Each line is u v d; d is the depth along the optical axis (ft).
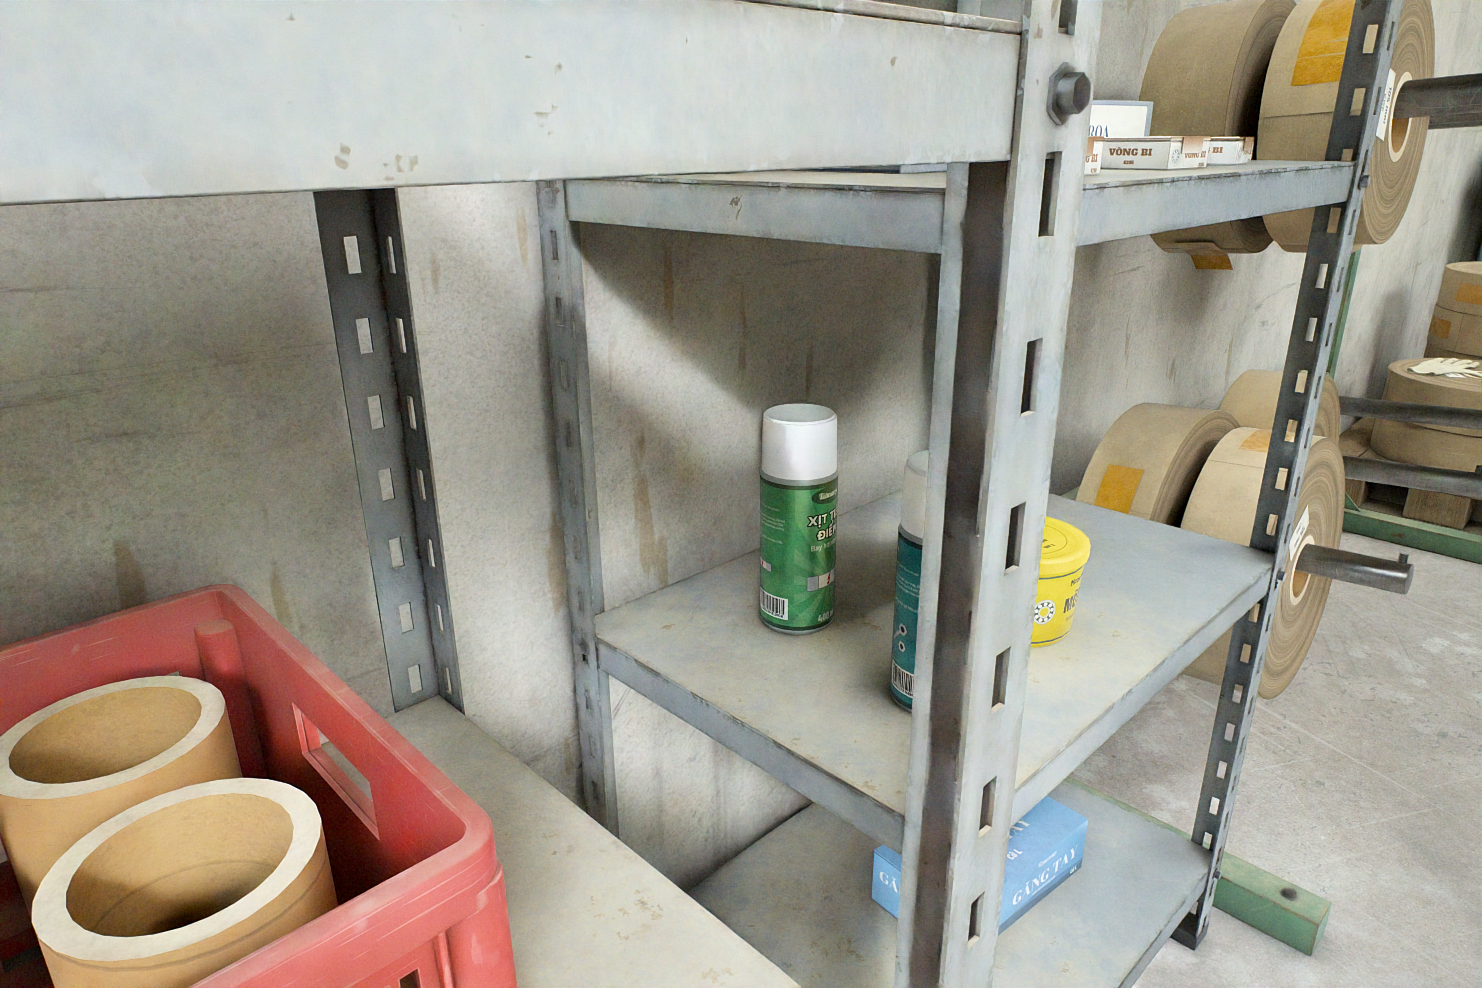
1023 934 3.244
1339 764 4.724
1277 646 4.108
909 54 0.666
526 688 2.813
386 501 2.082
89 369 1.848
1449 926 3.751
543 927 1.614
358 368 1.965
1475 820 4.328
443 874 1.064
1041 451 0.938
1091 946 3.193
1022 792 2.079
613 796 3.062
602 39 0.494
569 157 0.497
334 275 1.885
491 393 2.486
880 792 2.039
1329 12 3.352
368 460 2.030
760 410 3.230
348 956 1.002
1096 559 3.144
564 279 2.349
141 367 1.910
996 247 0.937
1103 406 5.141
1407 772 4.659
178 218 1.891
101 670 1.636
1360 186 2.696
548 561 2.754
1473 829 4.272
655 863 3.433
